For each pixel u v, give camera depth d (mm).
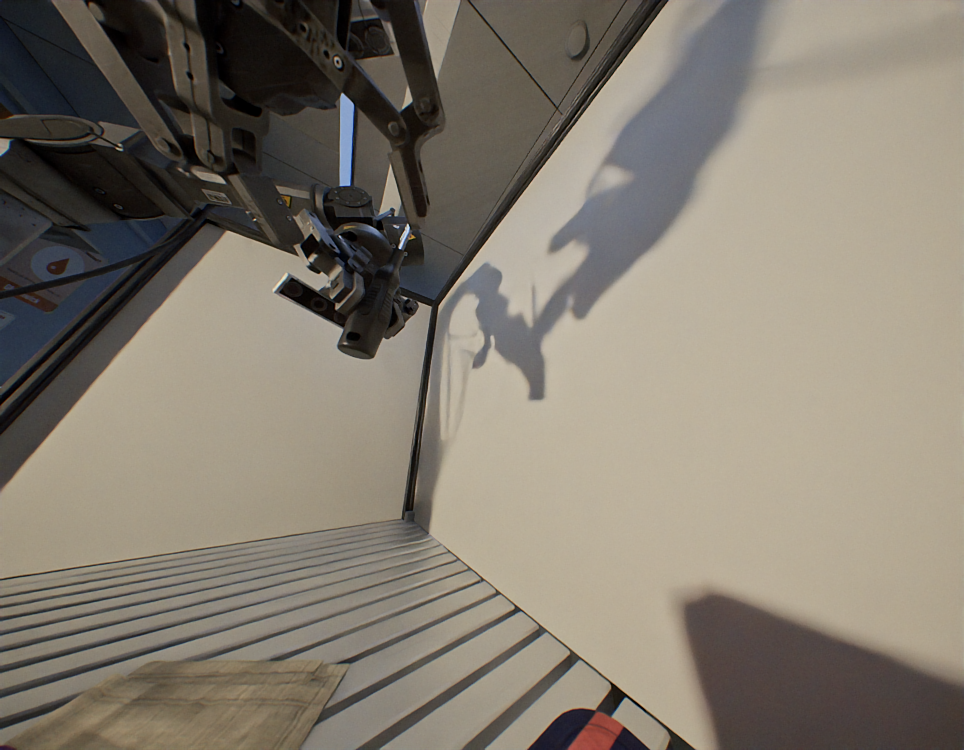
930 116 90
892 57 102
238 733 104
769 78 141
